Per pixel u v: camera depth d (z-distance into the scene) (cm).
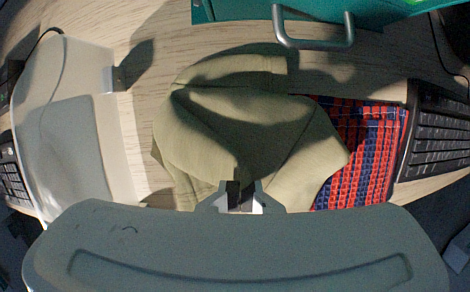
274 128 16.2
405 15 10.4
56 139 18.2
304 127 16.3
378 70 18.1
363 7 11.4
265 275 5.6
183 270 5.6
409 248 5.5
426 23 16.1
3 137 17.3
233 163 14.2
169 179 20.4
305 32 17.1
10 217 117.2
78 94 17.4
